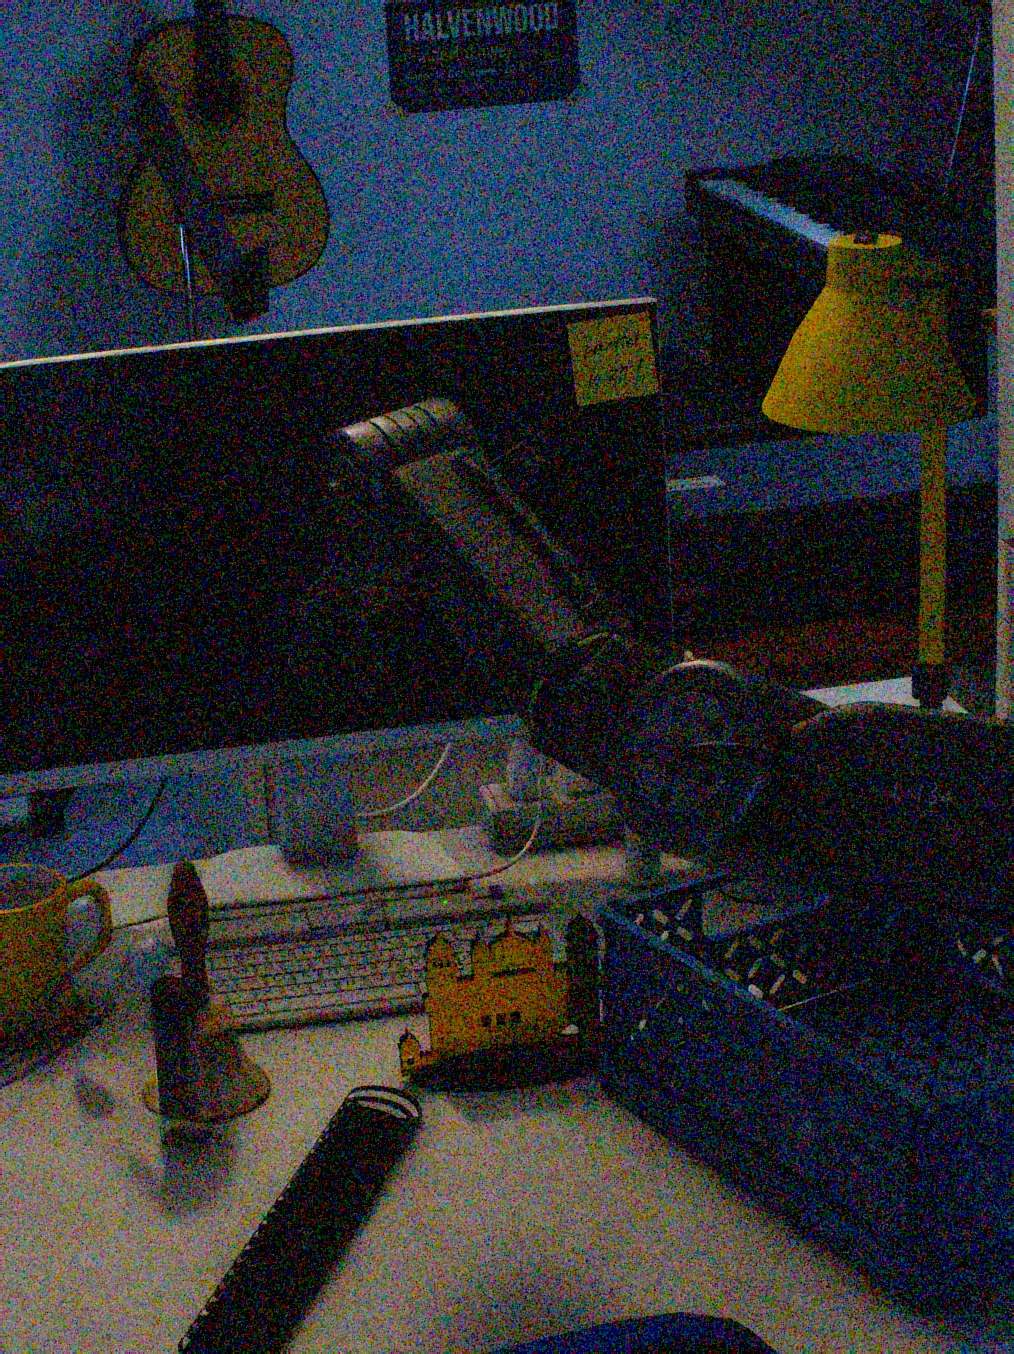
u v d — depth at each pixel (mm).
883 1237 1577
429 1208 1703
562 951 1998
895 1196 1555
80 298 5235
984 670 2984
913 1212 1551
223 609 2054
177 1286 1638
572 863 2161
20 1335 1598
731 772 1303
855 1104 1571
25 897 1977
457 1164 1750
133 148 5158
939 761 1242
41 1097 1865
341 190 5265
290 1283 1632
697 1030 1704
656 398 2055
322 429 2024
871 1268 1590
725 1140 1702
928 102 4876
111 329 5268
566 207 5364
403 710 2098
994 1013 1848
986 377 4463
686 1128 1739
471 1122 1798
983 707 2999
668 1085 1750
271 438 2021
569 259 5401
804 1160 1706
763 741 1297
